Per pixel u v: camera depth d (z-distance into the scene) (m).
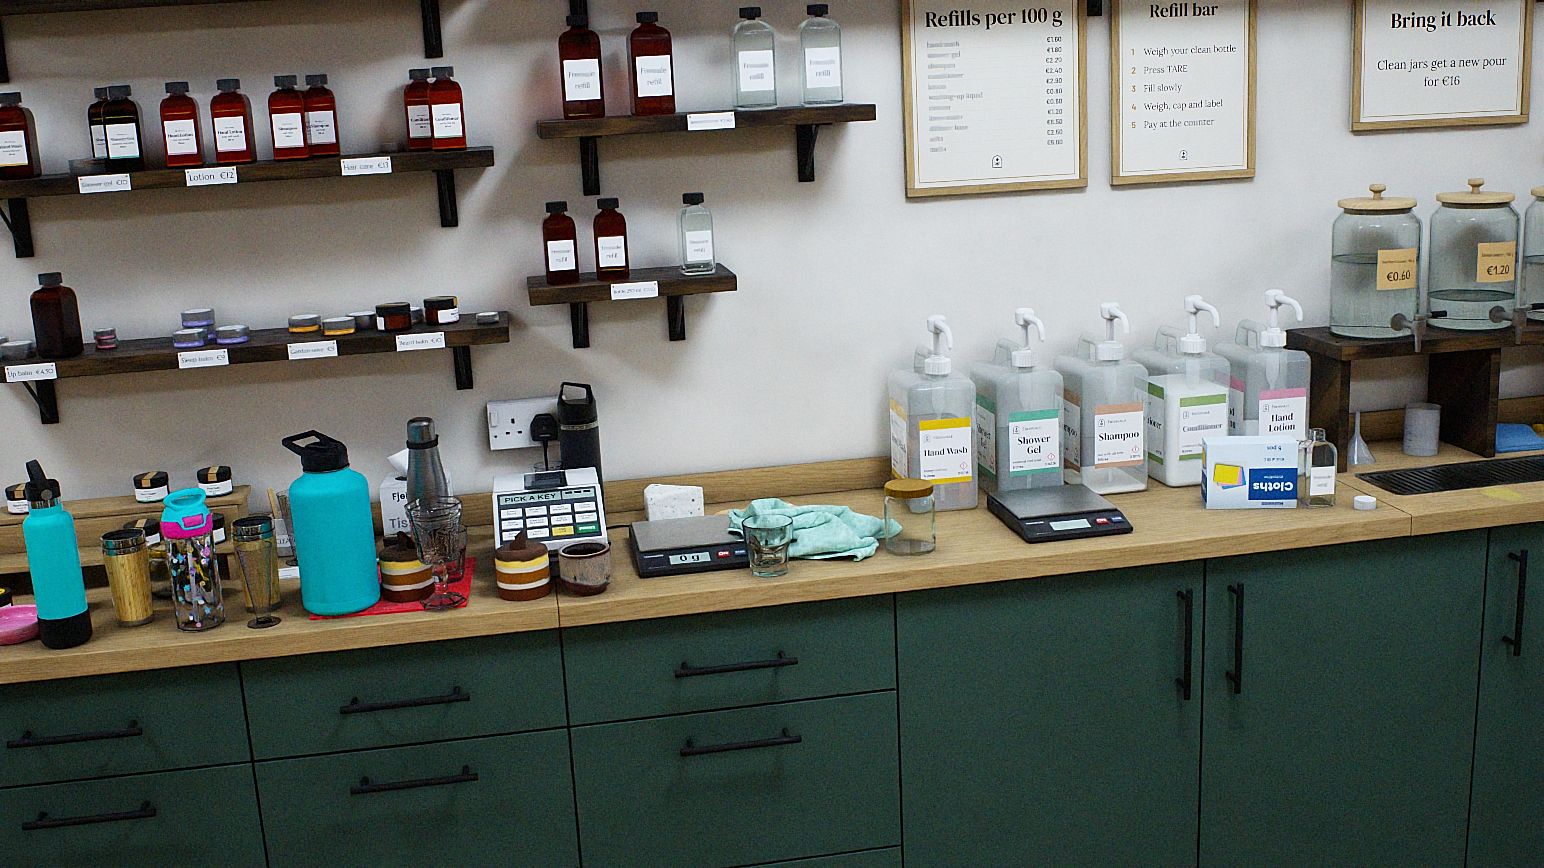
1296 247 3.046
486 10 2.681
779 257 2.868
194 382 2.730
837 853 2.606
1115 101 2.900
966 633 2.552
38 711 2.310
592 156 2.682
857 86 2.824
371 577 2.405
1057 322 2.992
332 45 2.648
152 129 2.626
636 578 2.511
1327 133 3.006
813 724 2.540
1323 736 2.720
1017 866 2.667
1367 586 2.669
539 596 2.434
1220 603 2.625
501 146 2.736
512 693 2.437
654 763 2.505
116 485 2.745
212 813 2.393
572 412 2.747
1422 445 3.090
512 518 2.552
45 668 2.278
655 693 2.479
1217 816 2.717
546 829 2.497
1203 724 2.671
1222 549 2.580
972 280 2.943
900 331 2.940
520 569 2.413
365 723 2.405
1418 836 2.805
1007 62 2.855
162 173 2.457
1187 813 2.705
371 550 2.405
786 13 2.773
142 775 2.360
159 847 2.390
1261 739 2.699
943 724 2.582
